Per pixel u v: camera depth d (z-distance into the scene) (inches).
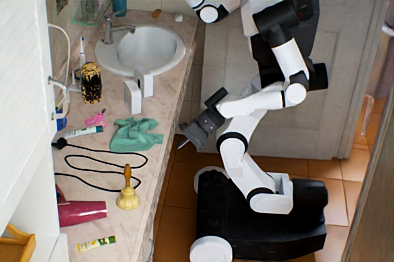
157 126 94.96
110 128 93.57
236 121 104.12
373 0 122.45
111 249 72.81
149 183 83.44
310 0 89.26
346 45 126.63
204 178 122.66
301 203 113.53
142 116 96.97
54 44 98.09
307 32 92.26
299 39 92.96
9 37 43.63
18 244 62.62
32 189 60.76
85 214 74.29
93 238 74.09
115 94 101.85
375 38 127.14
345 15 122.71
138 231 75.64
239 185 112.43
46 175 59.53
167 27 124.81
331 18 123.11
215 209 116.07
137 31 121.99
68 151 88.02
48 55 51.92
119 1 124.89
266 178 114.56
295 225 115.31
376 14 123.60
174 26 125.45
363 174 141.14
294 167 141.40
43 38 50.10
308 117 137.31
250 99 88.83
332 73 130.53
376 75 143.81
